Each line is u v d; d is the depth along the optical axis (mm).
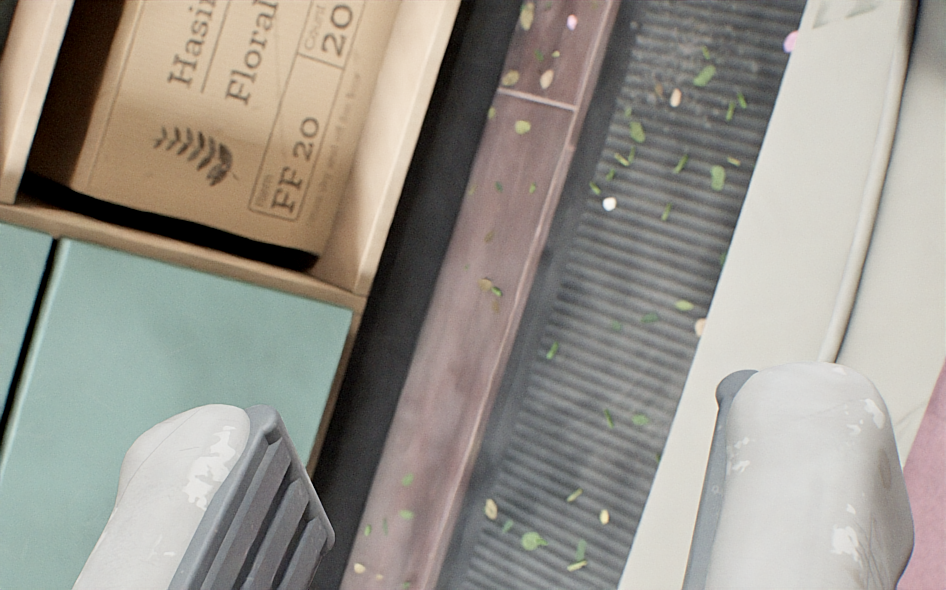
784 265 585
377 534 2150
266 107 2016
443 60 2072
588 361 1940
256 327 1973
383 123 2055
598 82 1995
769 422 154
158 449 178
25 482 1888
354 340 2108
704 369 603
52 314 1857
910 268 549
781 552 145
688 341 1843
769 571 144
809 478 150
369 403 2139
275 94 2017
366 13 2046
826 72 583
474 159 2126
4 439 1878
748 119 1828
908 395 543
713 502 152
